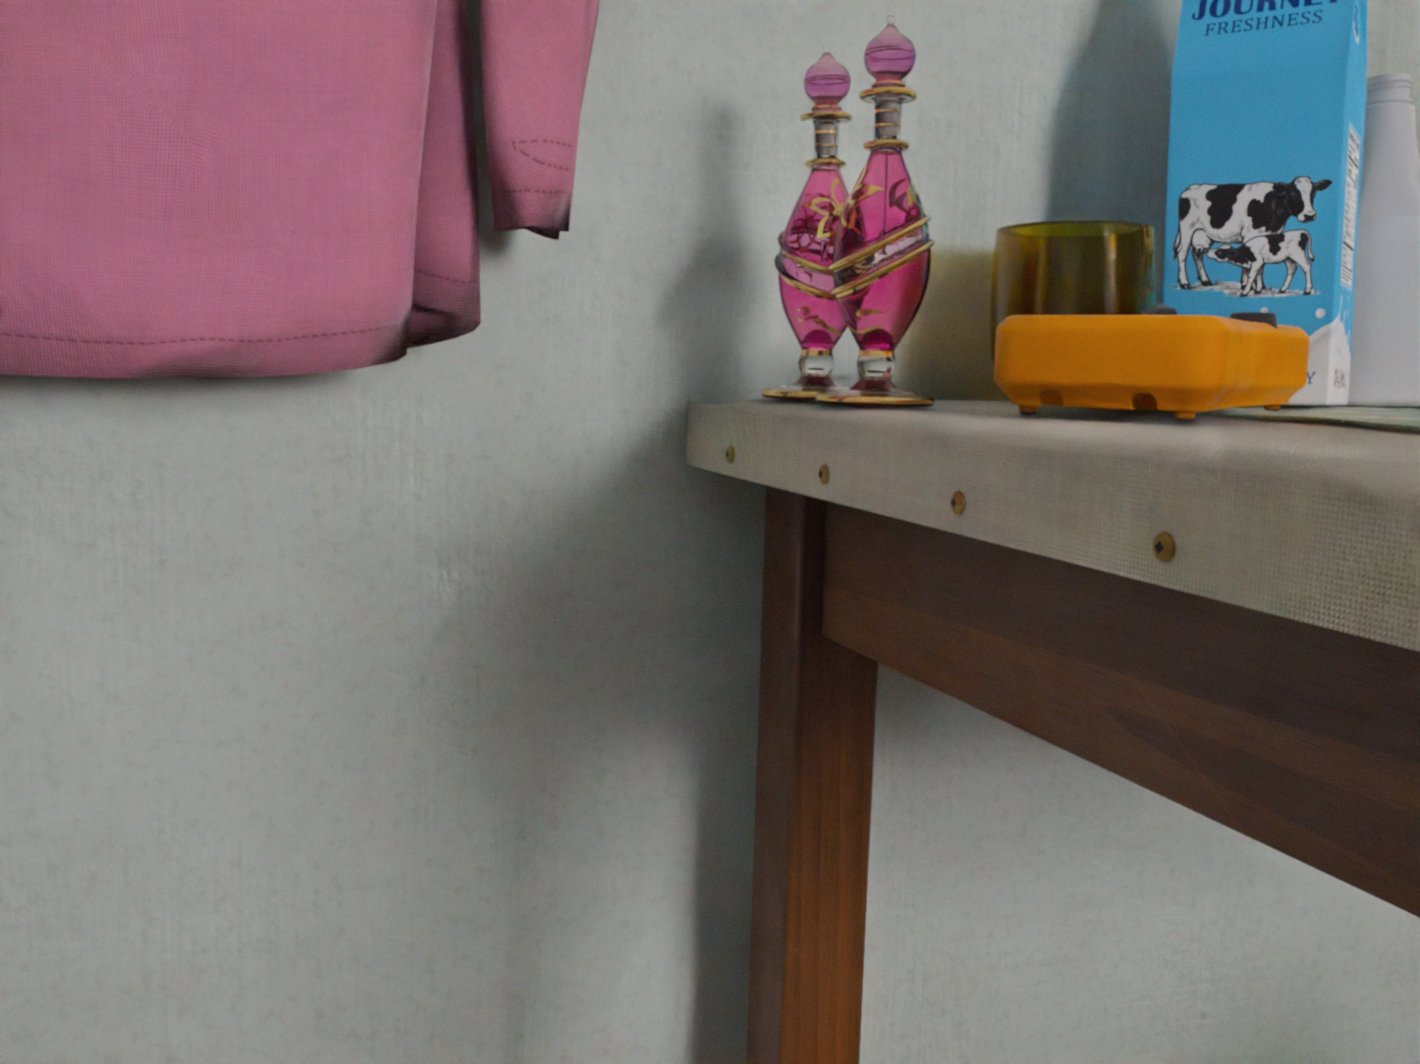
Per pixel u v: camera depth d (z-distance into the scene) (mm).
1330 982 895
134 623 609
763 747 679
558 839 693
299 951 654
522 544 667
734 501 703
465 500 654
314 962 657
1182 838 836
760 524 710
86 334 532
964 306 736
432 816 668
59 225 527
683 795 714
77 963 619
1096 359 482
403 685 655
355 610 643
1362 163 734
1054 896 807
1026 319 500
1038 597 475
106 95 521
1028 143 737
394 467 640
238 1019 648
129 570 606
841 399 559
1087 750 450
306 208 547
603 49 650
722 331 689
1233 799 387
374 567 643
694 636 705
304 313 555
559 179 578
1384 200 720
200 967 638
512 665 673
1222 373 470
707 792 719
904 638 566
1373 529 282
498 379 652
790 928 658
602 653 688
